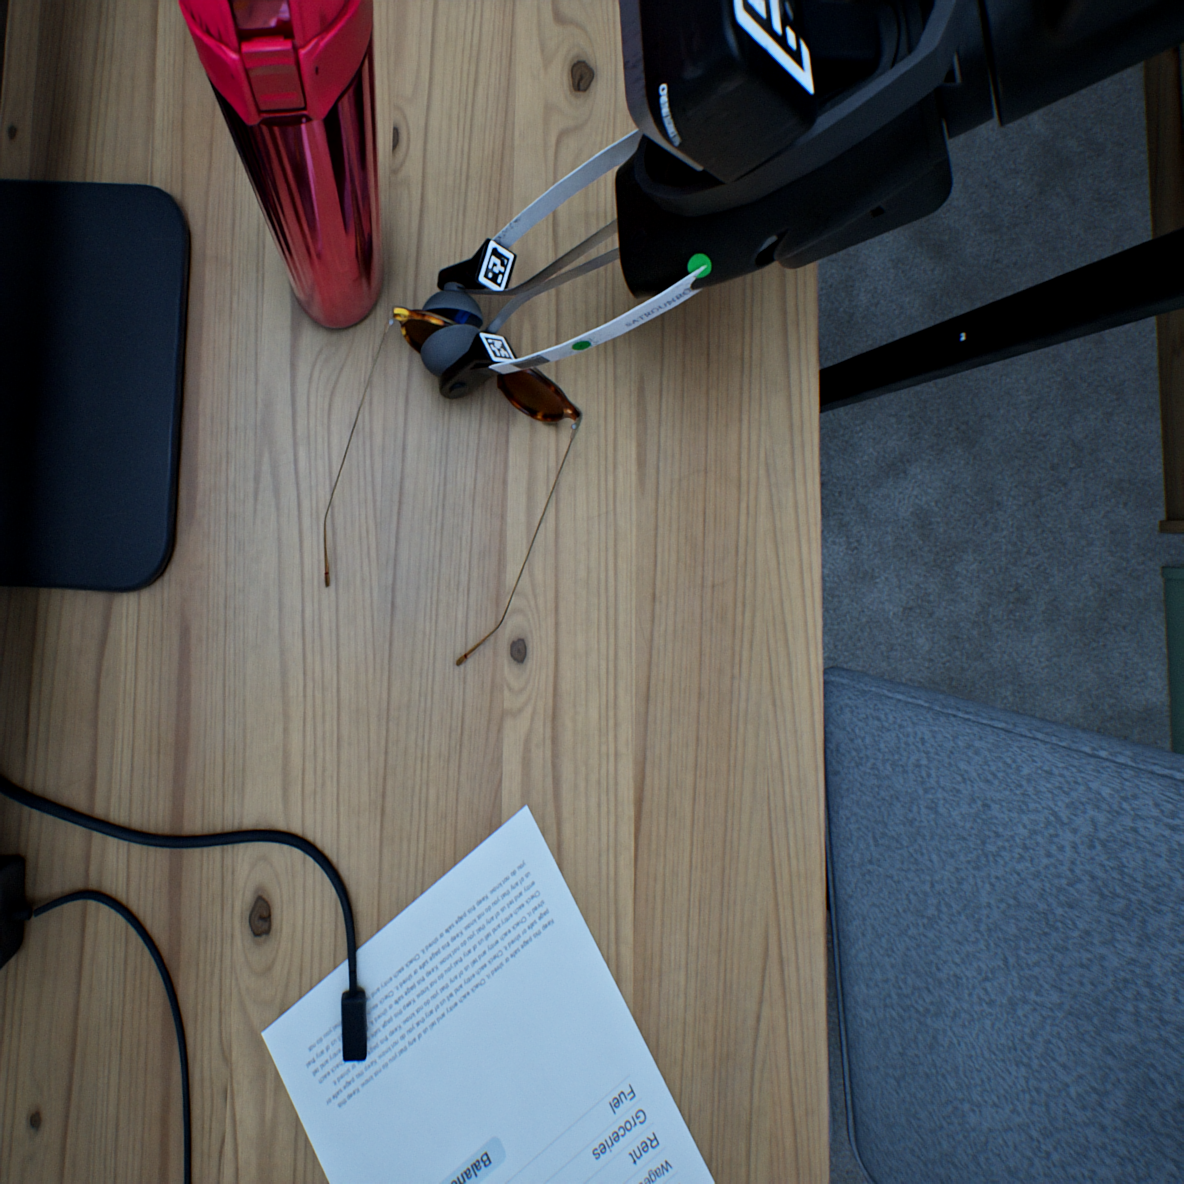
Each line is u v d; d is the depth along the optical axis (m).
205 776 0.348
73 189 0.358
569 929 0.338
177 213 0.357
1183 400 1.050
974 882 0.443
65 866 0.346
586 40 0.372
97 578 0.343
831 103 0.165
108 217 0.357
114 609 0.355
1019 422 1.085
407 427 0.359
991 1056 0.434
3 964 0.324
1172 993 0.335
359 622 0.352
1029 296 0.450
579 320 0.361
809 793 0.341
